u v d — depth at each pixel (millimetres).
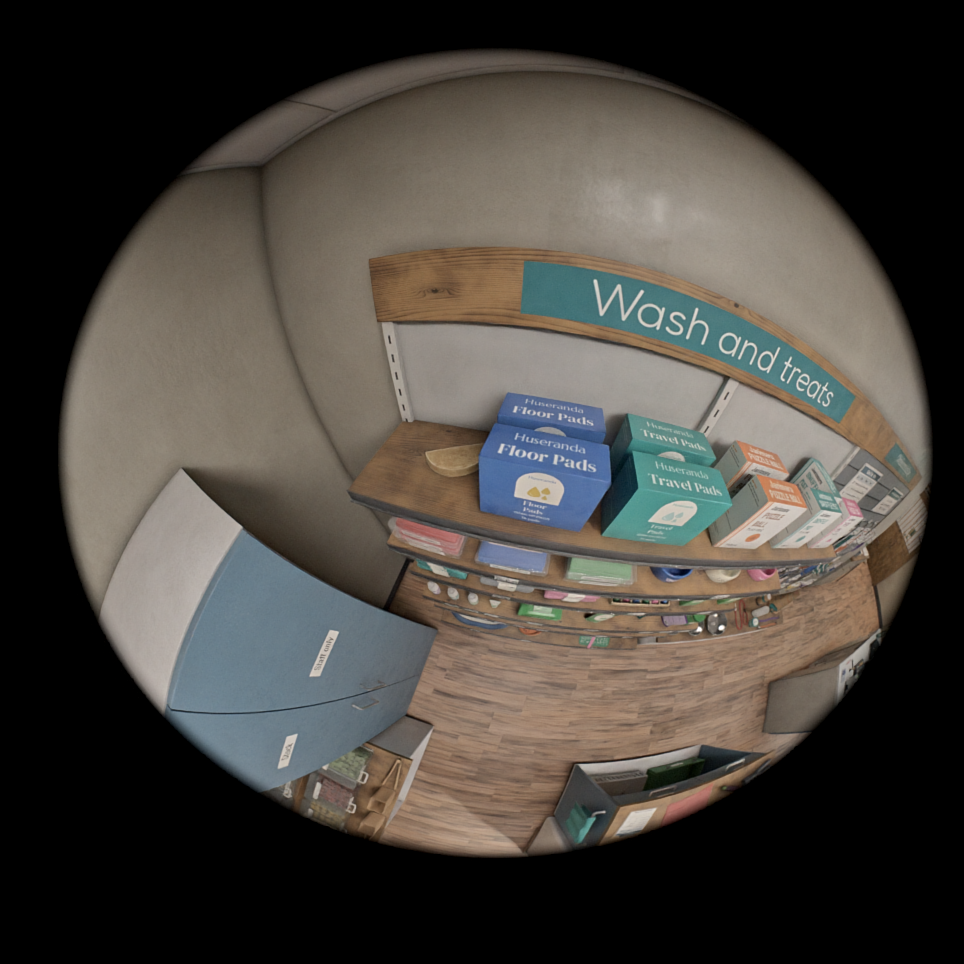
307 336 591
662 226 247
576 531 443
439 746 837
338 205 296
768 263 192
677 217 222
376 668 658
